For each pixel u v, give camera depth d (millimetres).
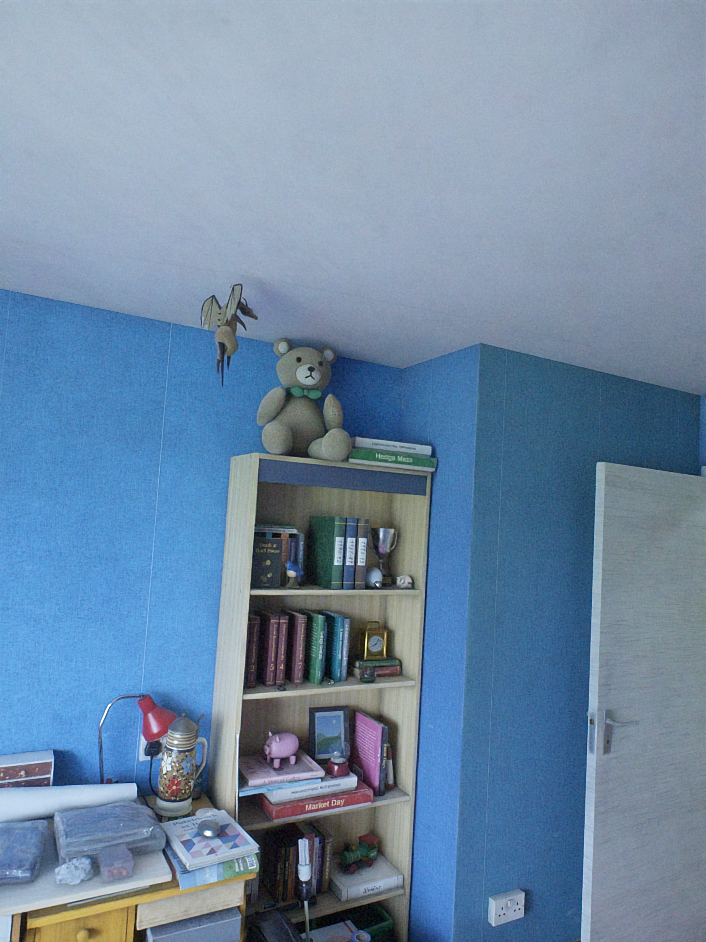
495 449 2395
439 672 2423
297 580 2382
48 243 1704
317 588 2350
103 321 2242
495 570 2376
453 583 2395
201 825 1888
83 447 2197
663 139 1104
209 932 1763
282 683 2297
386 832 2584
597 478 2473
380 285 1863
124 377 2270
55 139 1215
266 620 2323
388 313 2107
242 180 1323
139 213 1499
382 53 942
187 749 2076
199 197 1406
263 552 2253
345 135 1148
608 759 2408
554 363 2558
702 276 1664
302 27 901
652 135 1095
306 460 2292
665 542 2628
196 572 2371
